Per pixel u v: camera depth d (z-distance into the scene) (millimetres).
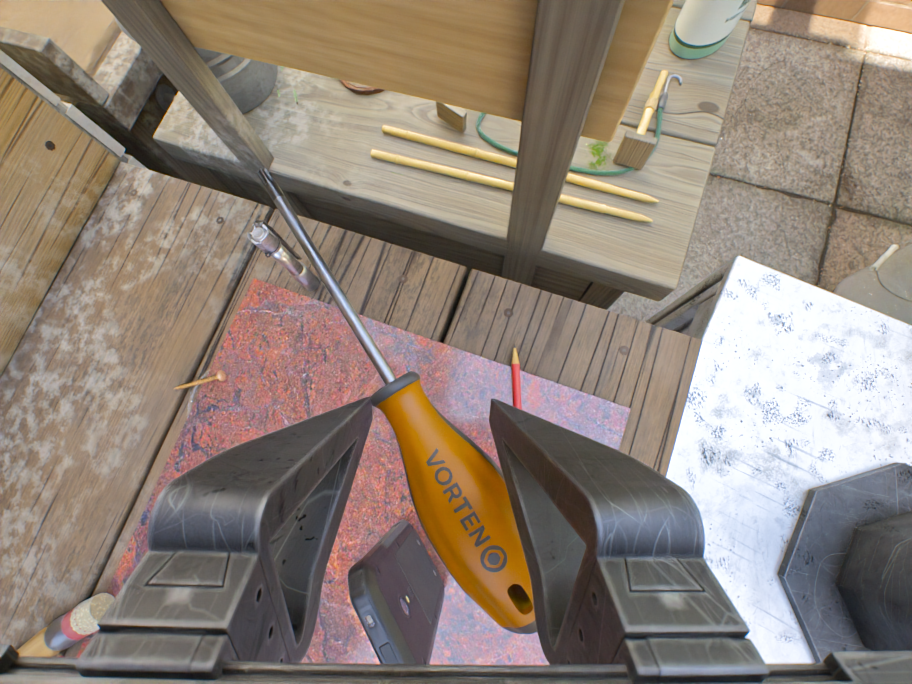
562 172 279
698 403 391
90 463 353
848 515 350
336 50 273
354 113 450
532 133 256
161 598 60
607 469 82
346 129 446
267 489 71
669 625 59
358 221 513
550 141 256
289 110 460
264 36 284
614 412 315
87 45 472
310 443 94
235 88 431
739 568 358
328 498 111
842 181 1207
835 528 349
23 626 330
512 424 117
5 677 52
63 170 373
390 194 423
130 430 356
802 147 1242
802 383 384
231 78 418
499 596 120
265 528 69
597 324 332
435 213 413
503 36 221
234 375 355
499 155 411
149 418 356
